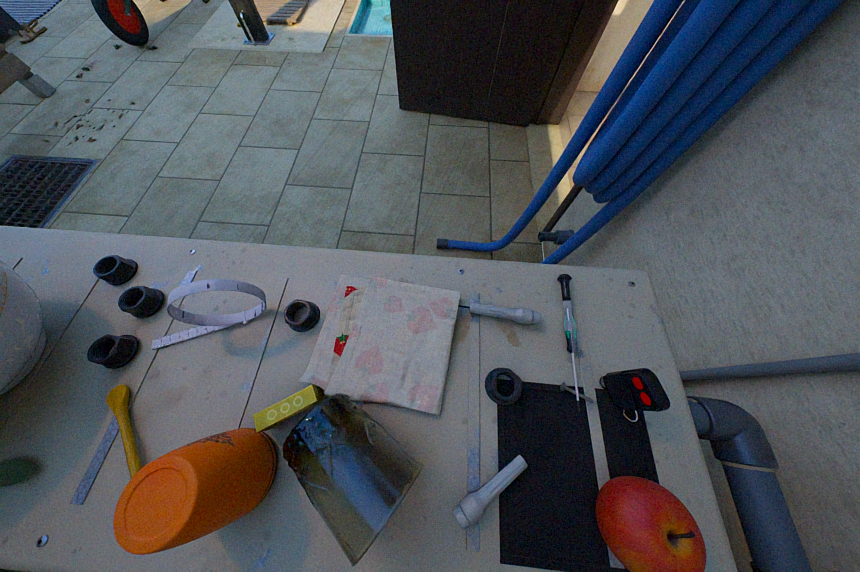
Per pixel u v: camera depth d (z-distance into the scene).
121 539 0.166
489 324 0.311
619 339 0.302
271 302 0.322
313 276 0.338
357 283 0.331
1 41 2.231
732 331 0.472
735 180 0.486
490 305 0.320
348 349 0.295
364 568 0.224
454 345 0.301
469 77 1.540
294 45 2.143
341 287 0.329
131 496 0.176
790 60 0.420
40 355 0.297
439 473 0.251
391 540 0.232
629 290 0.327
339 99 1.869
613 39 1.615
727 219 0.494
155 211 1.471
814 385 0.367
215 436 0.223
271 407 0.252
